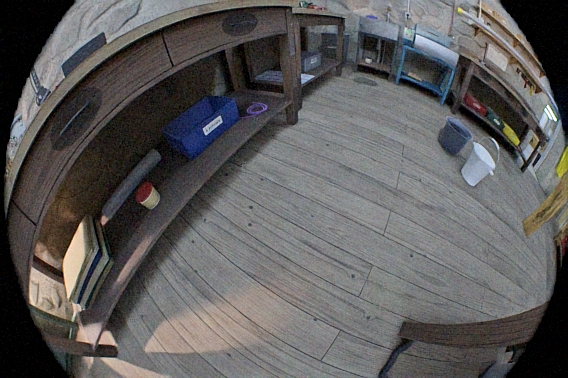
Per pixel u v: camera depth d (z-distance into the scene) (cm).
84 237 41.2
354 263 69.7
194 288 66.8
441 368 28.2
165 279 68.6
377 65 188.7
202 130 79.3
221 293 65.8
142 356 40.6
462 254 60.5
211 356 48.4
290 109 117.1
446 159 100.1
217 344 52.1
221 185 99.8
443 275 57.7
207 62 99.7
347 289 63.7
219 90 124.3
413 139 113.6
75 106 15.7
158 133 95.8
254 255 75.5
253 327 57.3
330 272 68.7
